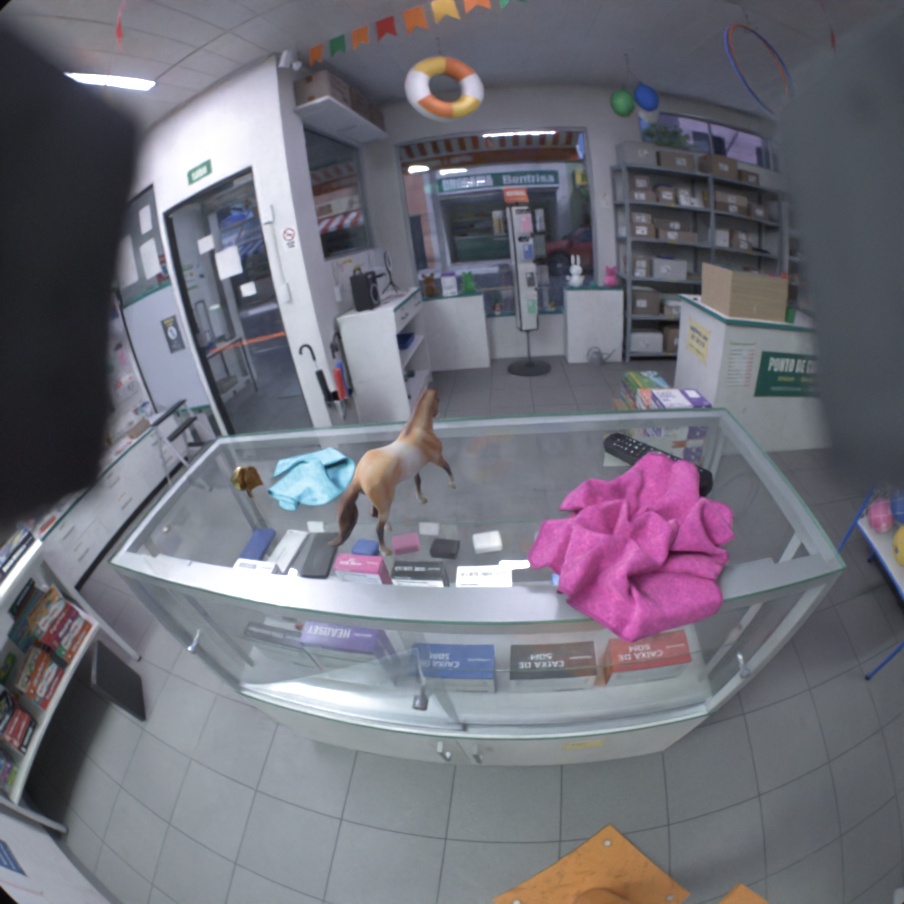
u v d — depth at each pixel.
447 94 2.549
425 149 3.553
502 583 0.596
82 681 1.013
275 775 0.875
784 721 0.741
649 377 2.421
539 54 1.754
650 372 2.492
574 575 0.371
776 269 2.778
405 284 3.716
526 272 2.917
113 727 0.863
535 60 1.870
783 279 1.454
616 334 3.395
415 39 1.457
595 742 0.672
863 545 1.193
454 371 3.742
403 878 0.582
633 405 2.379
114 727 0.865
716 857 0.435
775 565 0.355
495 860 0.630
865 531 0.903
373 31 1.264
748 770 0.656
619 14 1.016
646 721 0.608
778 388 1.784
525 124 2.675
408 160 3.725
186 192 1.725
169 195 1.722
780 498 0.456
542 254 2.991
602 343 3.465
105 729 0.837
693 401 1.788
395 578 0.631
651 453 0.522
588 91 2.365
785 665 0.922
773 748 0.677
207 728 0.996
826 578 0.314
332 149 2.891
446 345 3.656
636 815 0.672
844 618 0.947
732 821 0.524
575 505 0.469
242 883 0.460
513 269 3.102
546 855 0.622
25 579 0.701
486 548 0.788
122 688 0.933
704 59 1.285
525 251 2.823
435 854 0.660
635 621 0.337
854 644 0.825
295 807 0.777
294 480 0.620
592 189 2.990
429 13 1.141
